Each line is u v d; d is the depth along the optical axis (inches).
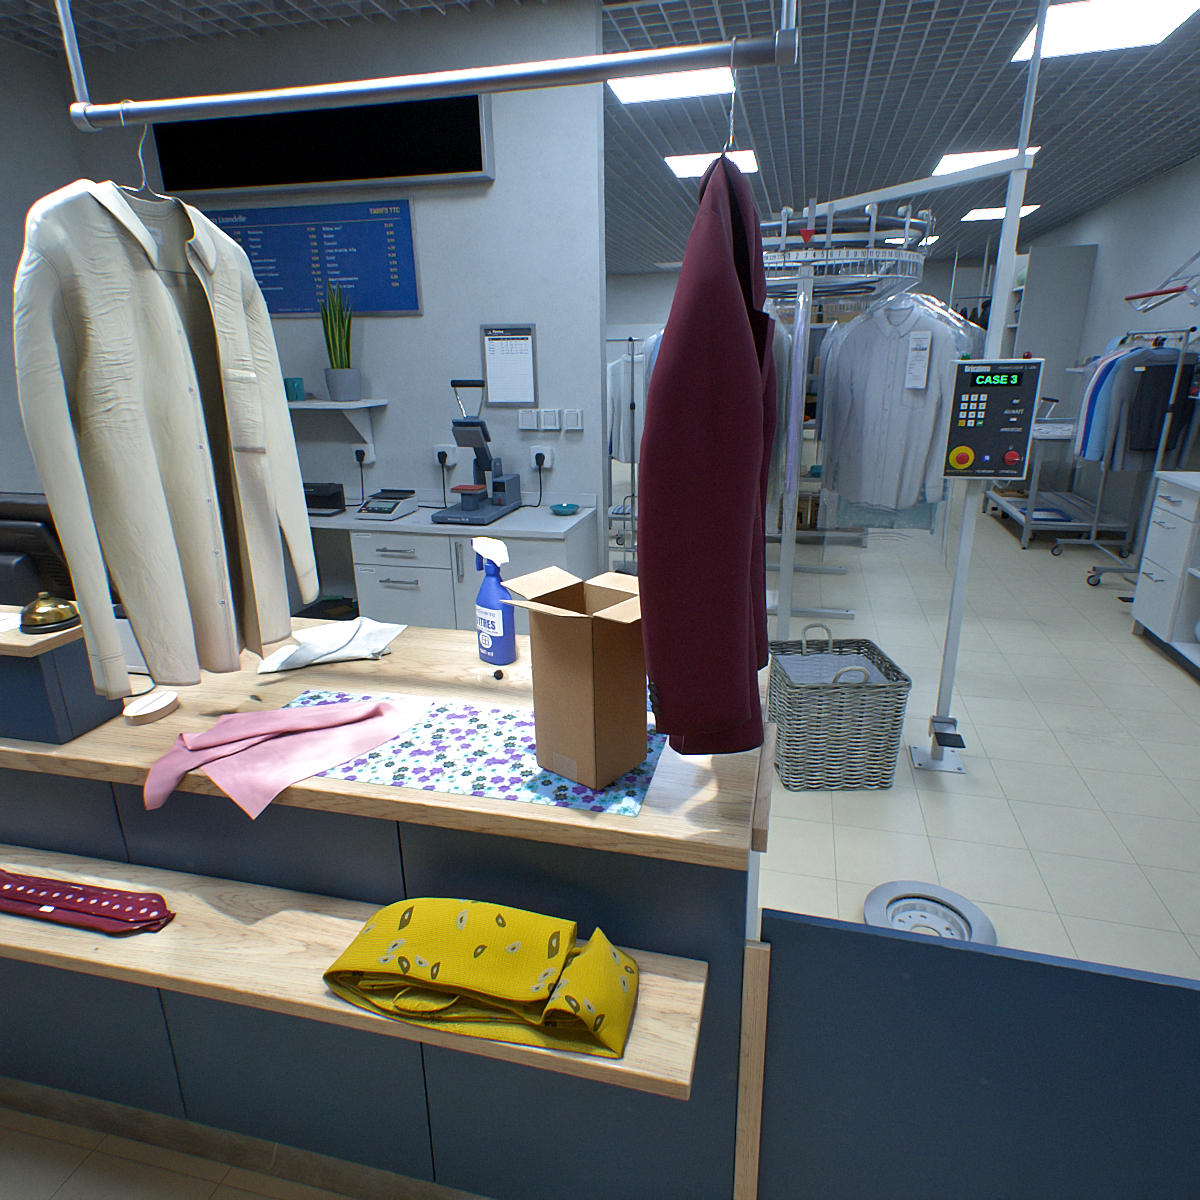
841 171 220.78
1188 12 121.63
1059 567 221.45
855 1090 44.62
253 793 45.98
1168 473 156.87
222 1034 56.38
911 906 86.45
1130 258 253.57
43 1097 64.70
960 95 157.82
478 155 117.00
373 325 132.83
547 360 127.19
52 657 50.39
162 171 130.28
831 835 100.60
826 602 193.83
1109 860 95.40
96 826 52.98
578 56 112.78
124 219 43.76
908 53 135.47
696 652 36.94
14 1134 64.28
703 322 32.18
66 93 133.97
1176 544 151.29
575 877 44.31
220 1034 56.44
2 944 46.34
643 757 47.72
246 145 125.40
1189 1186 41.09
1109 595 195.98
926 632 172.26
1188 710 134.09
